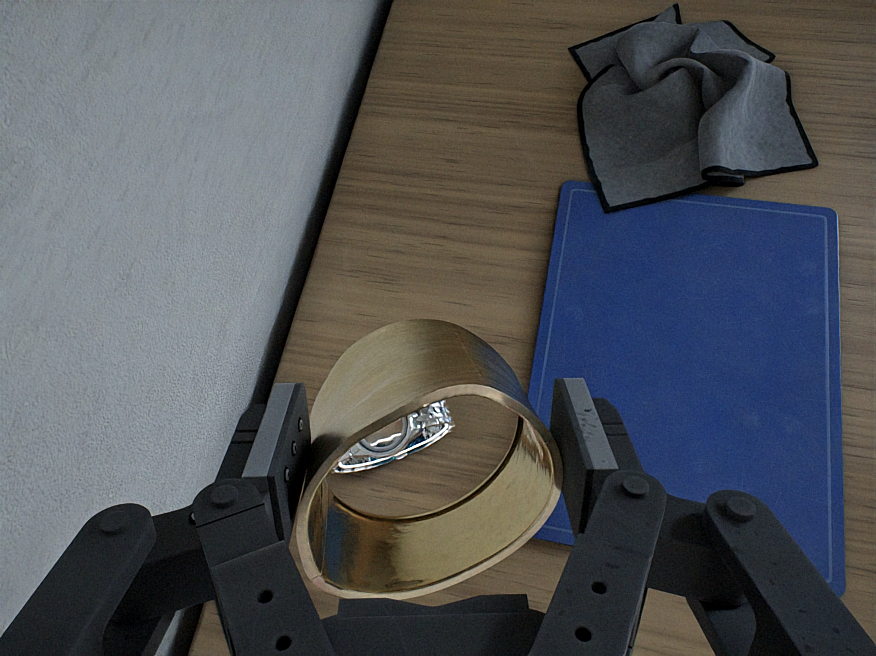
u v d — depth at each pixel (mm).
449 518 195
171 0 362
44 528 325
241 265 480
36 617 105
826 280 503
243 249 480
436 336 185
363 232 567
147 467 403
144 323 379
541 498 168
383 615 107
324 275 554
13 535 307
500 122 598
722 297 505
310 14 532
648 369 489
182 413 432
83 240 323
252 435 153
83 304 329
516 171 576
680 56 594
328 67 582
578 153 577
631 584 104
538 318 520
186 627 479
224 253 455
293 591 103
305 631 97
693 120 573
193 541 125
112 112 330
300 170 556
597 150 575
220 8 408
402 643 102
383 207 575
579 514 144
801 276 506
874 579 427
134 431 385
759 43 605
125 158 344
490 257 546
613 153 572
